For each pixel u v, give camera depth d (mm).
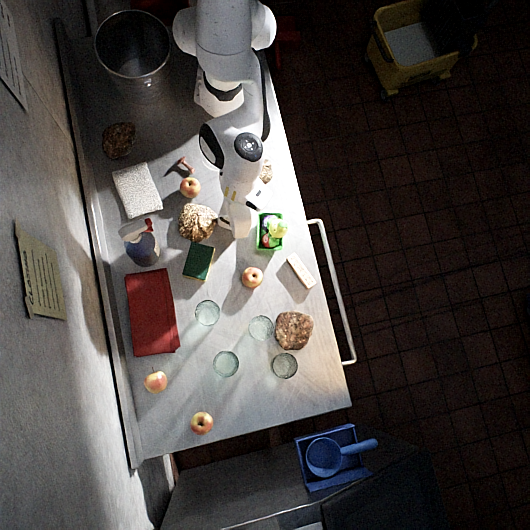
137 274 1375
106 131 1487
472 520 2256
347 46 2653
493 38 2755
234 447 2212
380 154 2553
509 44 2758
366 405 2305
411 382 2347
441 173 2568
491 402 2367
